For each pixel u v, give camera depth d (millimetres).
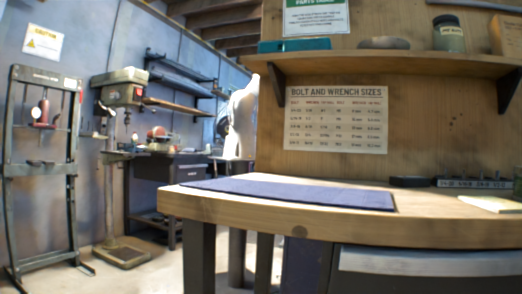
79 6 1812
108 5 2106
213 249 441
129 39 2430
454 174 597
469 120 583
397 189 508
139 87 1931
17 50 1372
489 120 559
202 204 377
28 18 1401
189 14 3187
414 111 645
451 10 596
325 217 313
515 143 524
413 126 646
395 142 664
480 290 237
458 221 251
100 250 1890
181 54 3277
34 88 1553
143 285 1556
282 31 793
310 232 319
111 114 1812
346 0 717
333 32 732
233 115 1638
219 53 4196
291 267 1136
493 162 551
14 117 1418
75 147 1640
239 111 1616
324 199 363
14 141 1427
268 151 798
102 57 2145
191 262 418
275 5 804
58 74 1456
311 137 750
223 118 3970
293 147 769
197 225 415
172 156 2207
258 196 380
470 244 242
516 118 523
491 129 556
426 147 630
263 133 806
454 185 516
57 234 1754
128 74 1817
